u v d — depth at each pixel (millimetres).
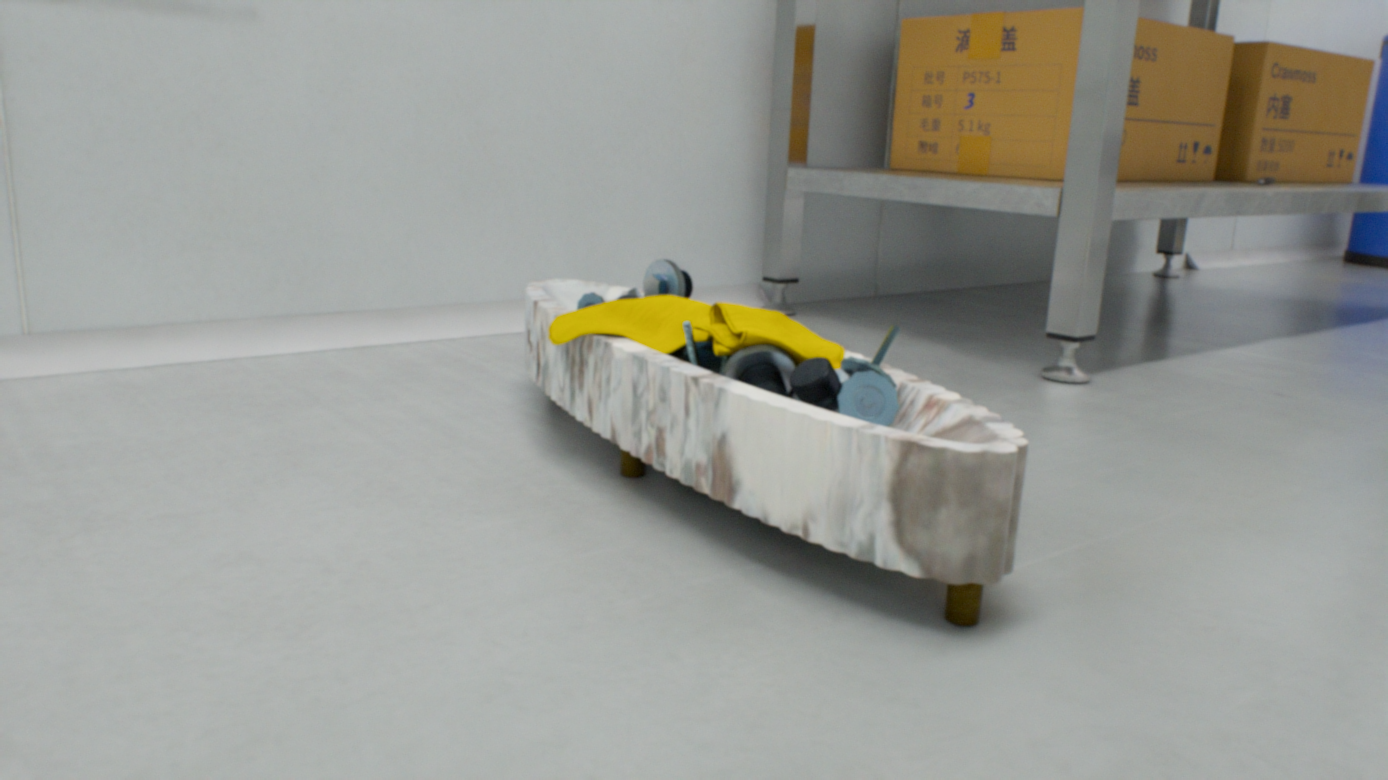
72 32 969
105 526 639
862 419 634
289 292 1137
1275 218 2494
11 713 440
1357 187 1589
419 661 496
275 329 1132
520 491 730
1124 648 538
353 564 600
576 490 736
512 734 440
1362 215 2526
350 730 438
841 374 661
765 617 556
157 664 483
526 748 430
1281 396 1113
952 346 1308
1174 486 800
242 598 552
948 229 1780
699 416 648
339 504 691
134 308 1049
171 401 917
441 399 960
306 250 1139
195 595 553
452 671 488
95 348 1029
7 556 591
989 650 530
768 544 654
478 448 821
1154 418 1000
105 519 650
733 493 629
